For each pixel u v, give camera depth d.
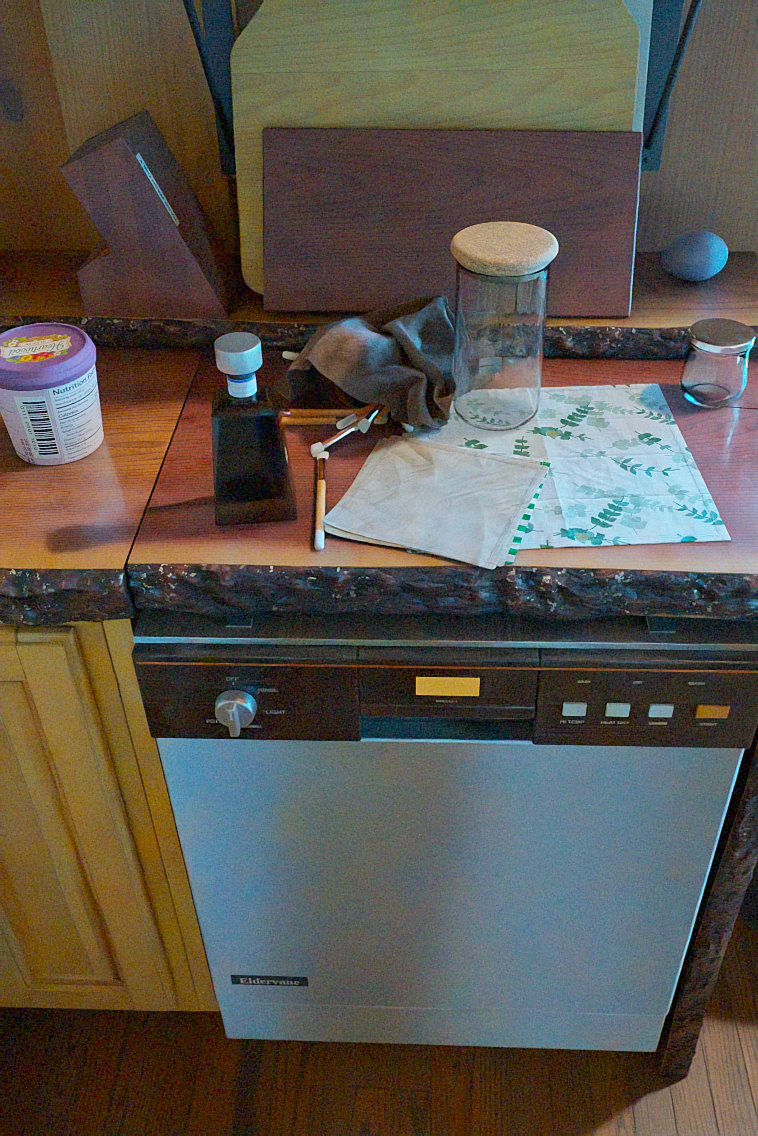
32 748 1.138
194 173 1.362
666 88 1.202
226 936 1.306
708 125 1.297
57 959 1.395
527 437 1.125
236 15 1.243
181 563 0.975
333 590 0.981
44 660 1.042
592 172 1.212
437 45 1.199
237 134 1.243
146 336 1.292
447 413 1.123
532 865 1.187
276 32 1.203
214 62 1.272
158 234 1.213
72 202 1.411
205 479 1.080
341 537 0.999
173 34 1.259
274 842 1.181
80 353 1.056
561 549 0.977
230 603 0.993
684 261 1.292
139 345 1.304
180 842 1.191
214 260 1.278
